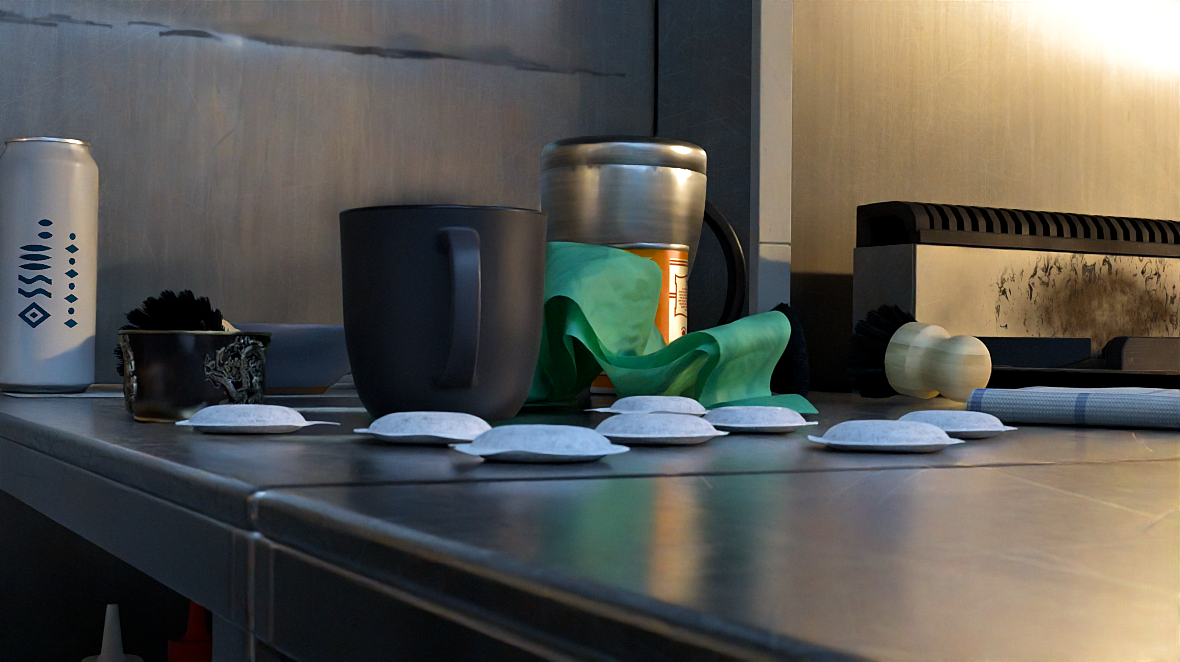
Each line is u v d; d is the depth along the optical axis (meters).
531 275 0.695
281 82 1.486
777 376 1.080
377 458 0.488
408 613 0.293
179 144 1.441
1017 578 0.245
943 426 0.631
